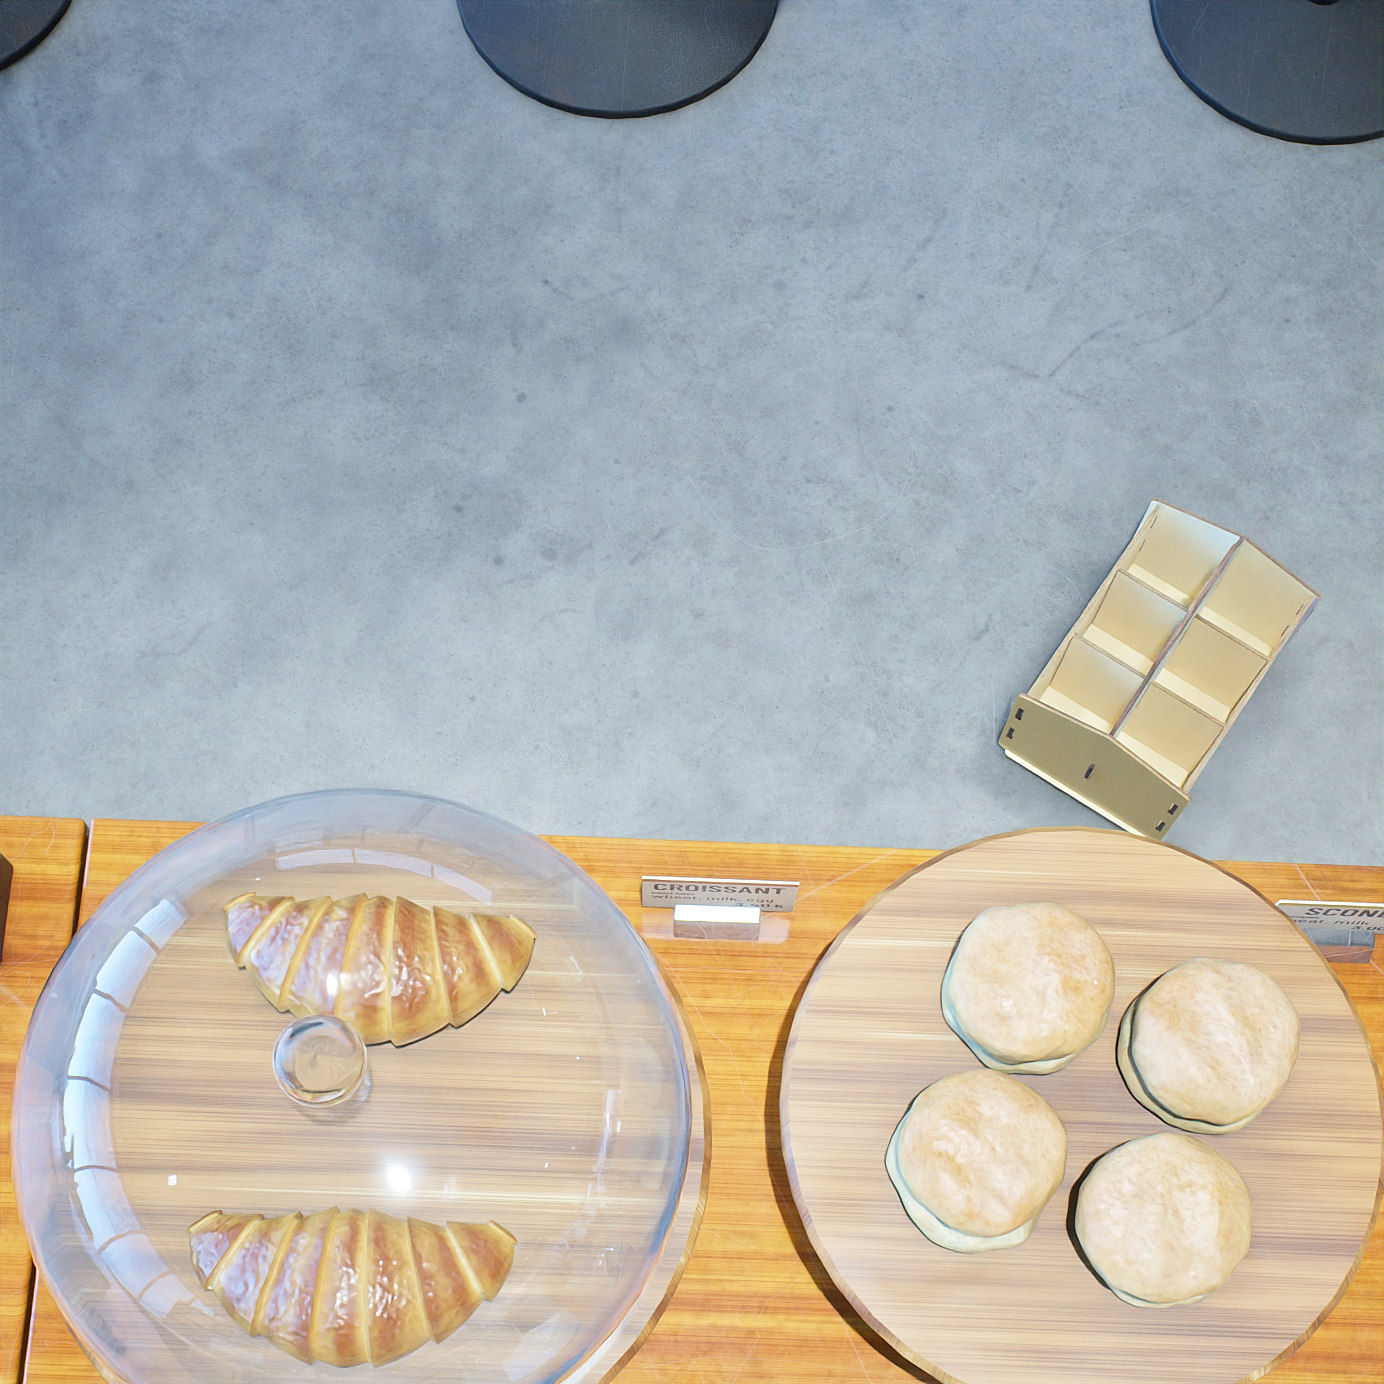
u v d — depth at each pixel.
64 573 2.238
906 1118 0.997
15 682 2.202
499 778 2.177
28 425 2.287
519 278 2.345
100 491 2.266
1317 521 2.270
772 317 2.335
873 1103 1.015
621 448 2.287
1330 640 2.231
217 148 2.389
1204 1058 0.975
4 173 2.377
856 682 2.212
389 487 2.271
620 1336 1.016
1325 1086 1.019
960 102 2.417
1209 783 2.183
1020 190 2.384
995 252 2.361
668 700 2.204
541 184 2.380
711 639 2.224
